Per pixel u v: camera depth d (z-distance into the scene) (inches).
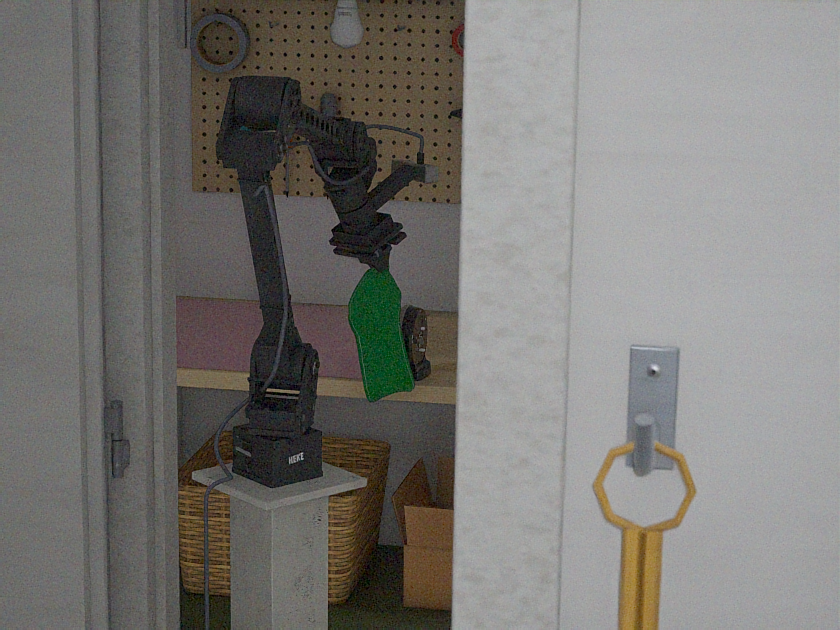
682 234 32.34
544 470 33.22
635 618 32.73
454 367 130.81
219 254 148.50
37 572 86.77
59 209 83.04
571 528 33.77
